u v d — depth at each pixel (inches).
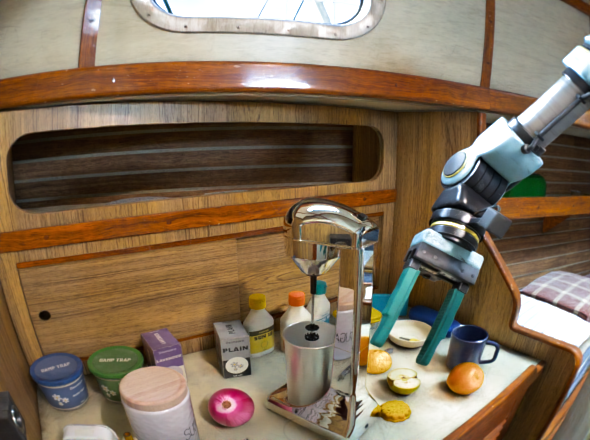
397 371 26.35
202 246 30.20
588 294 39.19
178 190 41.11
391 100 28.30
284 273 35.55
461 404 23.10
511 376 25.45
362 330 19.90
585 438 2.86
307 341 24.78
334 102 31.70
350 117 35.11
